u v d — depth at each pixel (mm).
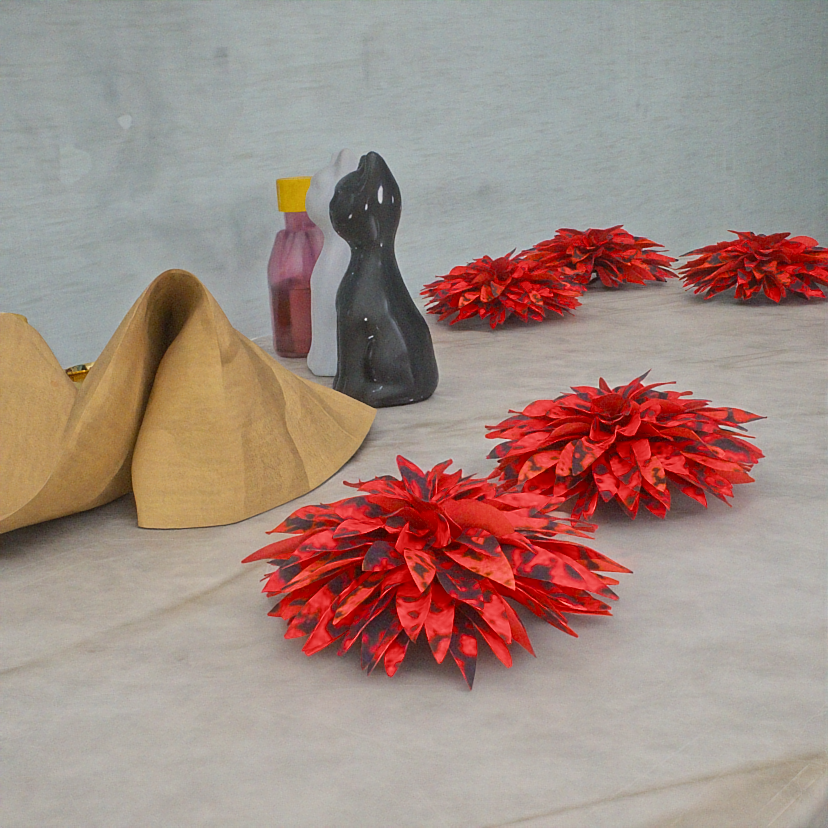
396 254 893
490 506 354
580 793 278
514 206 986
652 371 641
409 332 599
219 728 315
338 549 352
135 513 476
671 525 432
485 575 336
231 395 450
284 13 790
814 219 1383
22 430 496
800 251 799
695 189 1188
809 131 1348
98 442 439
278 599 390
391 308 595
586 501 434
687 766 287
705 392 596
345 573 358
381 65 859
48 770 301
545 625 361
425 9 884
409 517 366
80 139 694
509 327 767
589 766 289
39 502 425
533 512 381
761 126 1268
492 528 355
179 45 735
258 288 802
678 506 449
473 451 527
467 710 317
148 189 731
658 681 326
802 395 581
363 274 594
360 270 595
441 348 721
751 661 333
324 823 273
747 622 356
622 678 328
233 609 385
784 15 1273
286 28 793
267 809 280
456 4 907
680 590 379
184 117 743
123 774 297
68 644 368
